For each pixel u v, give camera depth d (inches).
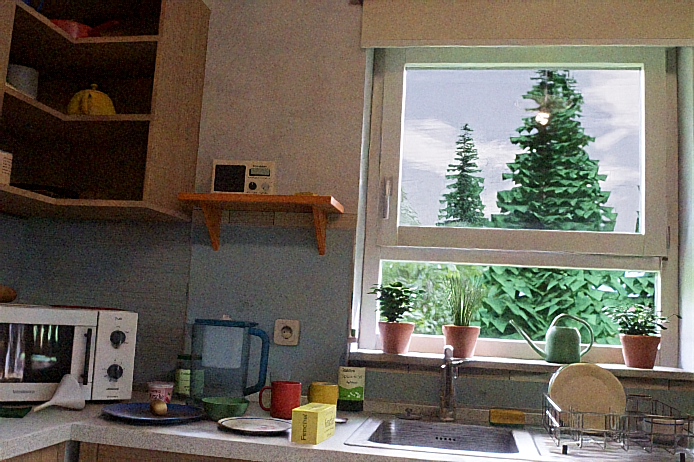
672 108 85.20
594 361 83.18
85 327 72.91
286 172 87.03
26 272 91.52
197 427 64.21
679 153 84.15
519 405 78.20
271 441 59.79
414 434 74.74
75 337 72.25
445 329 81.34
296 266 84.88
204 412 68.10
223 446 59.23
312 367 82.98
